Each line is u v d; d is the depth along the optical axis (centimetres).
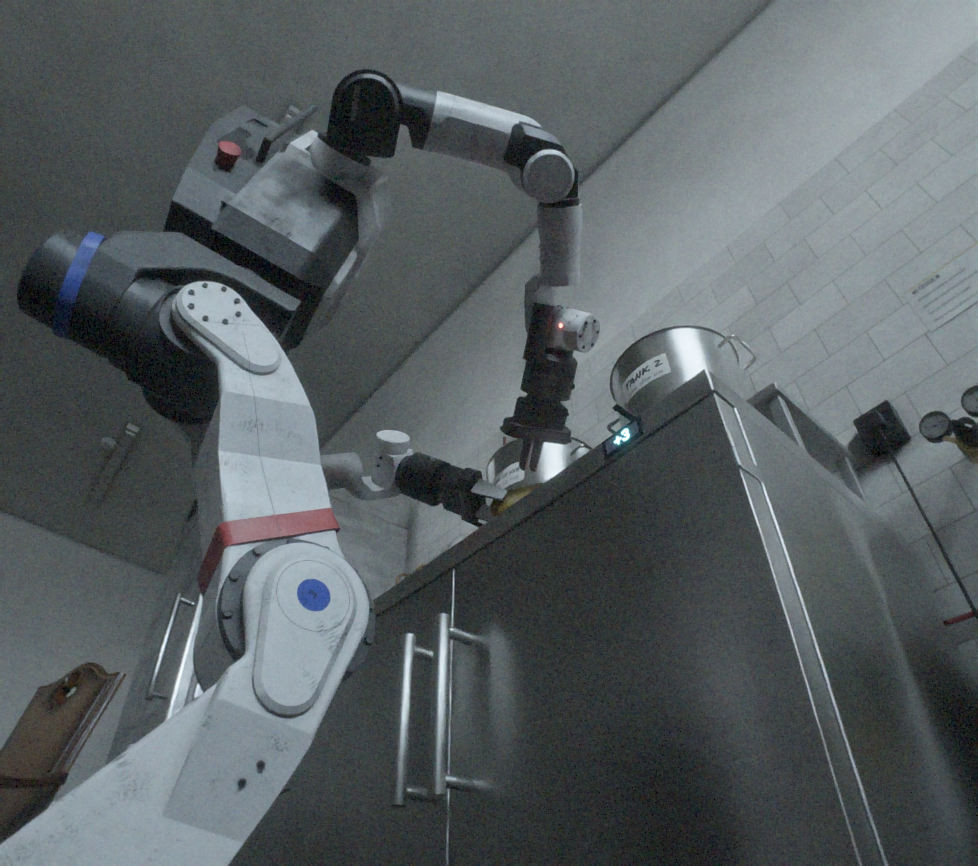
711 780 52.2
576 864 58.2
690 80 254.7
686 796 53.3
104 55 240.2
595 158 282.1
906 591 87.7
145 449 419.0
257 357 67.0
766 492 67.4
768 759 49.3
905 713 61.2
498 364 273.2
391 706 96.7
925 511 109.5
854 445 127.7
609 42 245.1
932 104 147.7
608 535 77.5
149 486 448.5
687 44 245.1
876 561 84.4
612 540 76.6
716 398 73.9
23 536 473.6
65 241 65.5
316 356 363.4
